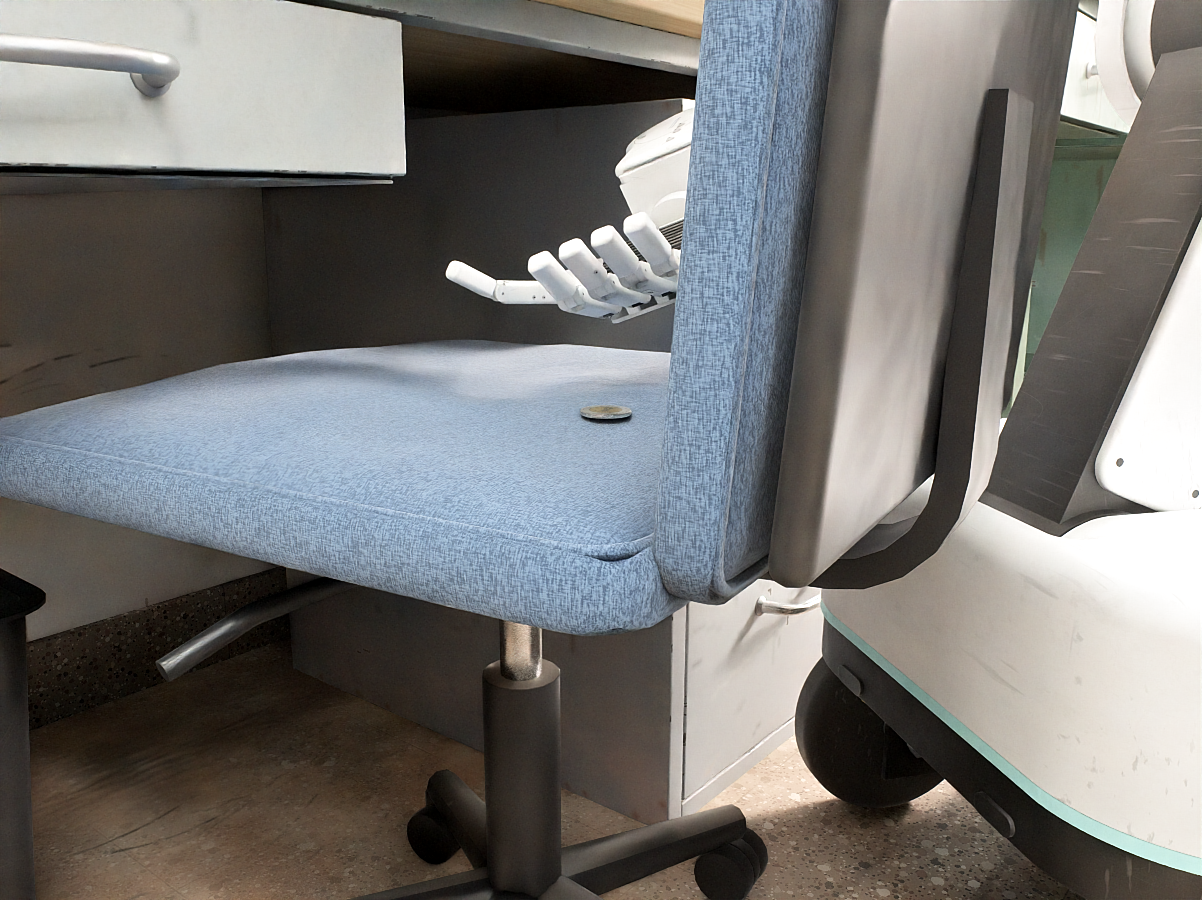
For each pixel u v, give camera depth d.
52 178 0.490
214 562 1.326
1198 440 0.678
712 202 0.330
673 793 0.967
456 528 0.393
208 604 1.311
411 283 1.059
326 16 0.553
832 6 0.328
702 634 0.967
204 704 1.223
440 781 0.906
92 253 1.149
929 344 0.443
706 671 0.983
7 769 0.734
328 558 0.422
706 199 0.331
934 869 0.918
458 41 0.844
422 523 0.400
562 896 0.699
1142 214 0.694
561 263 0.932
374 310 1.102
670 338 0.873
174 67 0.454
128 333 1.195
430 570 0.394
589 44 0.724
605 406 0.532
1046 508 0.692
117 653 1.223
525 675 0.676
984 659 0.652
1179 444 0.675
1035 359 0.751
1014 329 0.640
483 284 0.639
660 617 0.379
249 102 0.525
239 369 0.651
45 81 0.447
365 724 1.179
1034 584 0.601
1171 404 0.667
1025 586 0.609
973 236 0.462
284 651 1.373
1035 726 0.603
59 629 1.178
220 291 1.279
